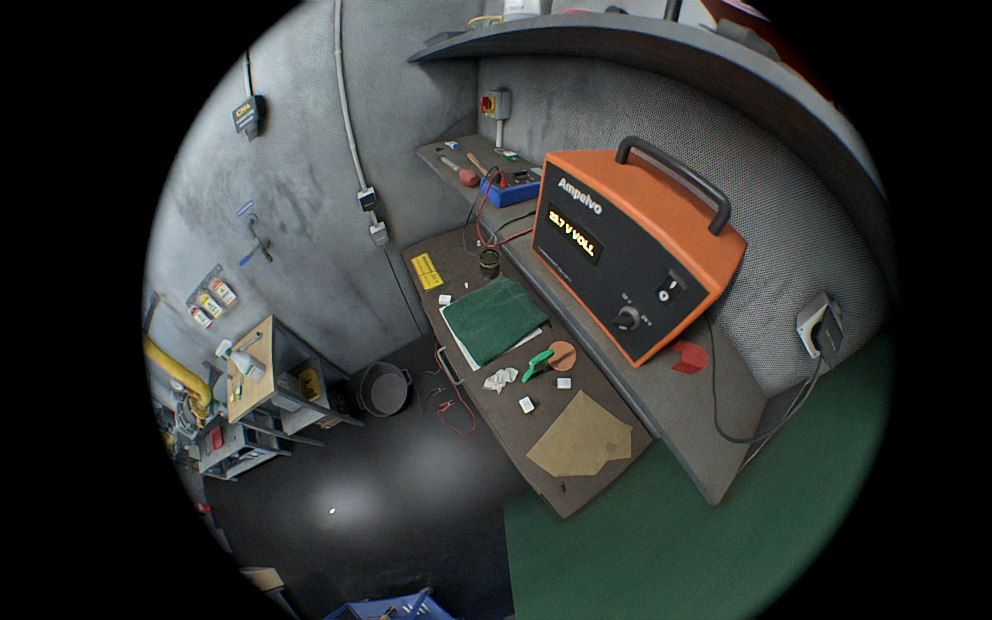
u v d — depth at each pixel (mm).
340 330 1126
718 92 129
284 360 918
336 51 206
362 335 1281
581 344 902
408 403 1432
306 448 1071
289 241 600
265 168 337
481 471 1260
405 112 565
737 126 175
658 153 216
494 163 626
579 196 254
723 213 185
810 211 134
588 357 852
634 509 388
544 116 498
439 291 943
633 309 265
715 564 99
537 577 298
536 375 800
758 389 310
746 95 77
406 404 1426
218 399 530
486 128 732
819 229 129
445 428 1382
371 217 819
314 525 739
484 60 500
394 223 919
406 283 1236
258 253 504
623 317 273
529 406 720
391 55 345
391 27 245
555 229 320
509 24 135
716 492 212
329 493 944
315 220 639
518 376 793
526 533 590
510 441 675
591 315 346
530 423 712
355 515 914
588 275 311
